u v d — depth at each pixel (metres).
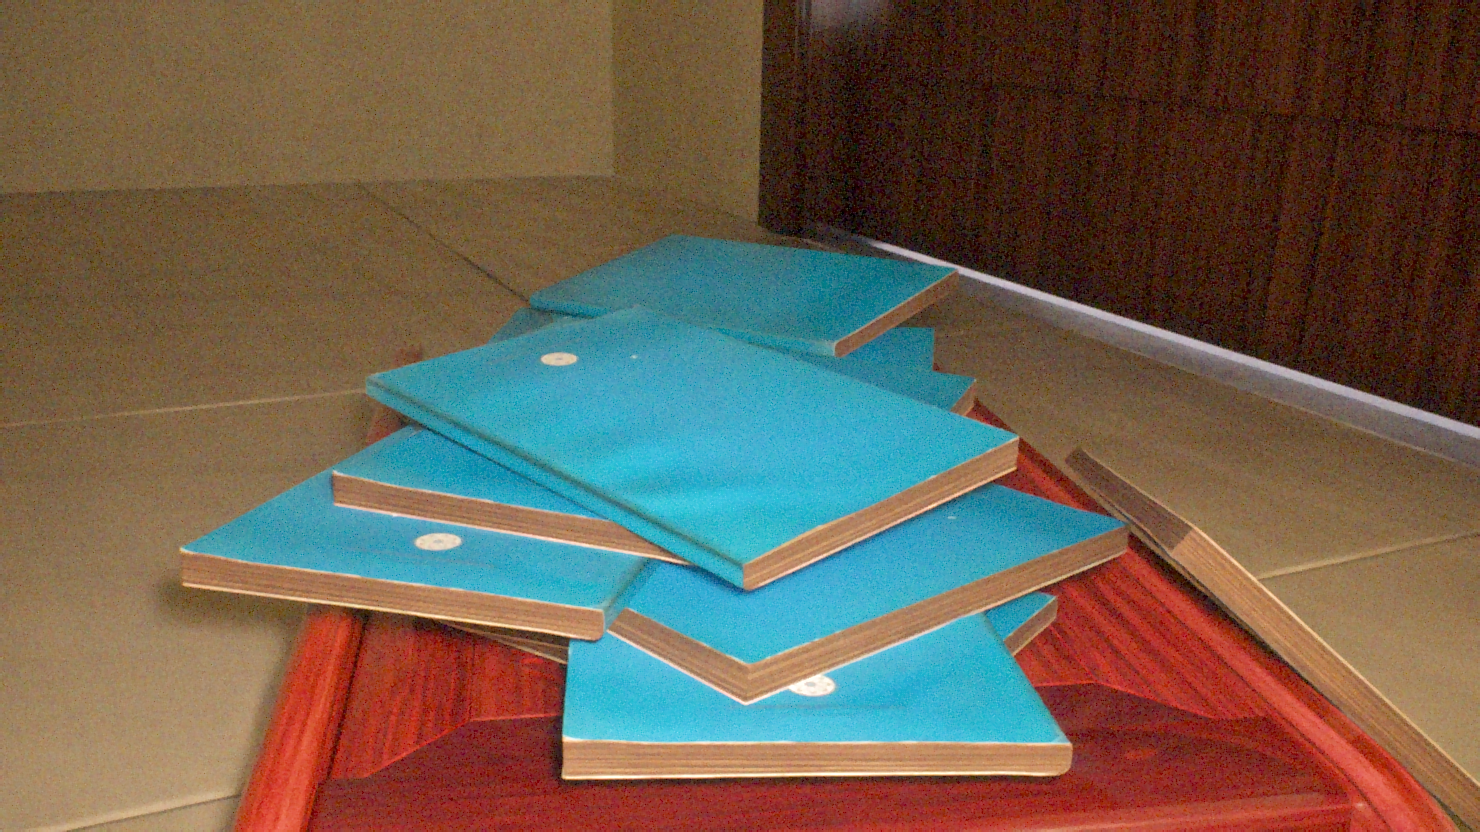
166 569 0.592
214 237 1.403
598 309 0.587
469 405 0.385
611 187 1.859
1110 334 1.063
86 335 0.991
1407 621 0.570
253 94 1.761
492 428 0.369
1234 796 0.311
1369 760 0.314
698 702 0.294
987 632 0.340
